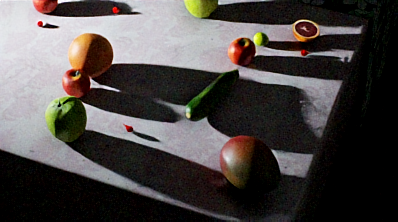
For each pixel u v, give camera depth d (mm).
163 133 1960
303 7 2295
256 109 2020
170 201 1822
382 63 2738
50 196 1963
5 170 1962
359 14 2276
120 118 1991
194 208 1809
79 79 1995
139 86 2068
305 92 2063
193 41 2188
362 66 2391
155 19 2247
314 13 2278
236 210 1807
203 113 1952
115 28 2219
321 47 2181
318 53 2164
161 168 1886
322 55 2159
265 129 1974
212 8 2219
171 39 2192
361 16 2271
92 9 2273
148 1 2301
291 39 2200
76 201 1939
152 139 1946
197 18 2253
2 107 2010
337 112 2079
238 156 1788
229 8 2285
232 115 2004
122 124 1978
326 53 2165
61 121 1865
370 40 2441
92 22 2235
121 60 2132
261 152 1792
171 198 1827
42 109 2007
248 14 2269
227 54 2155
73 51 2026
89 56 2013
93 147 1926
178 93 2053
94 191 1888
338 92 2066
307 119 1999
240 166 1779
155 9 2277
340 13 2280
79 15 2255
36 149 1918
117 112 2005
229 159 1798
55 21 2236
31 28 2215
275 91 2064
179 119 1992
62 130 1876
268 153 1800
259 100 2041
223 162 1812
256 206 1815
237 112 2011
